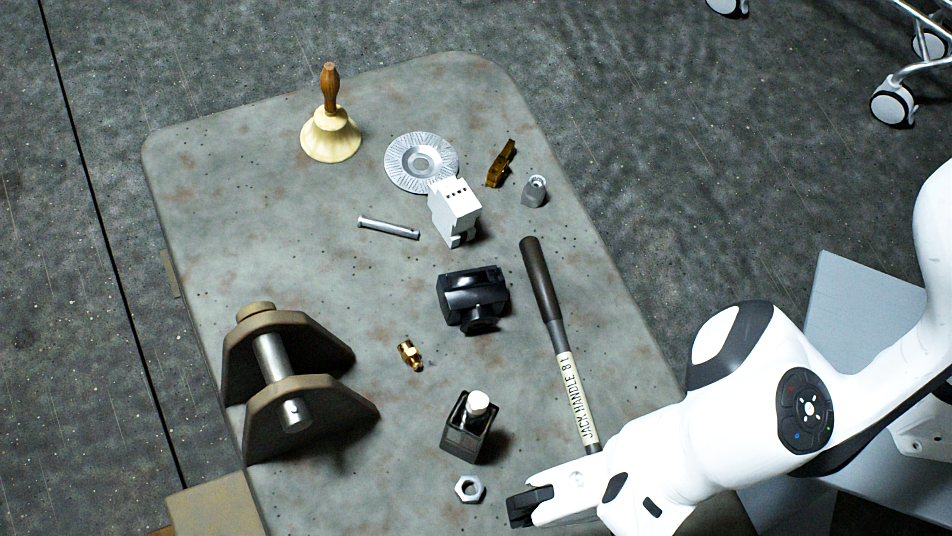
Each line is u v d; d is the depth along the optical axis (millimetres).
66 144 2271
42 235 2163
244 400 1213
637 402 1277
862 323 1393
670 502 861
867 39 2740
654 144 2477
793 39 2699
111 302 2115
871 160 2548
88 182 2242
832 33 2731
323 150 1365
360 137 1394
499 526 1185
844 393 884
